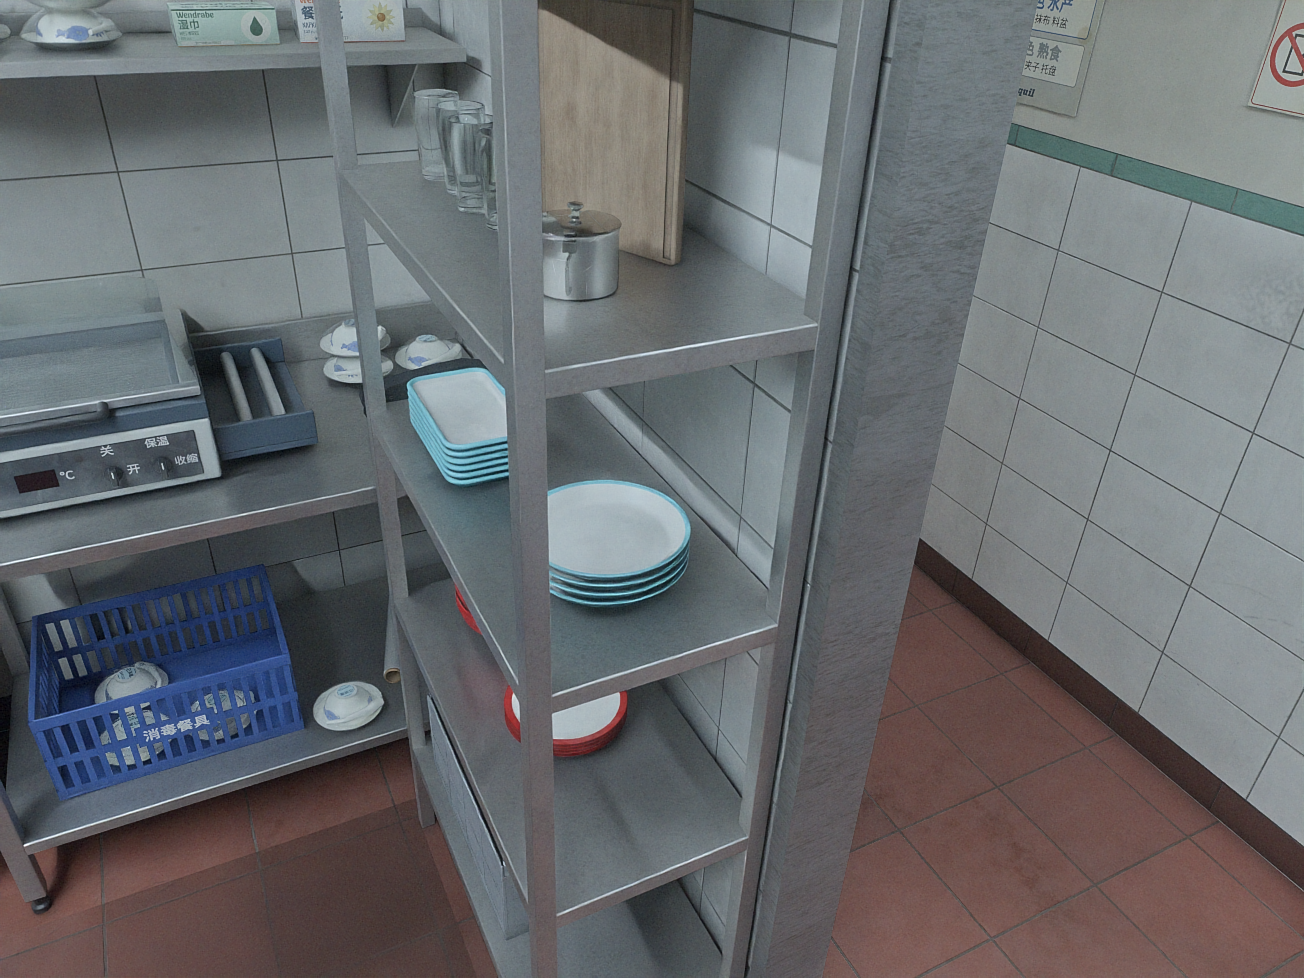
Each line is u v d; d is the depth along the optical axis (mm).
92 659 2341
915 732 2515
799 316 1026
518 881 1357
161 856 2120
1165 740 2402
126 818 1974
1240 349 2025
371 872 2106
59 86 1824
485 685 1679
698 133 1223
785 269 1115
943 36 857
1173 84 2035
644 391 1530
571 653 1163
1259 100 1884
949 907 2086
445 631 1794
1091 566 2495
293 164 2072
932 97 884
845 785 1402
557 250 1011
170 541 1700
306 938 1971
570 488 1341
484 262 1130
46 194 1898
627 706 1649
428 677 1691
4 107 1802
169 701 1989
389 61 1780
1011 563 2749
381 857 2138
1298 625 2038
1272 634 2094
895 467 1110
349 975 1909
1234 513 2114
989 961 1985
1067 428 2472
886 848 2208
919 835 2242
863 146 927
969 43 873
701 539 1374
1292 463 1978
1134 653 2431
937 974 1957
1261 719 2159
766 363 1193
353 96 2059
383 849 2156
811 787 1363
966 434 2802
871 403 1042
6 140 1828
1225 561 2157
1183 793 2376
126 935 1962
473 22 1881
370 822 2215
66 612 2160
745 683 1427
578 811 1461
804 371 1052
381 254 2249
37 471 1657
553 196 1218
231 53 1677
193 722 2039
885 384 1037
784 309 1041
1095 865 2191
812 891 1512
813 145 1021
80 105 1853
